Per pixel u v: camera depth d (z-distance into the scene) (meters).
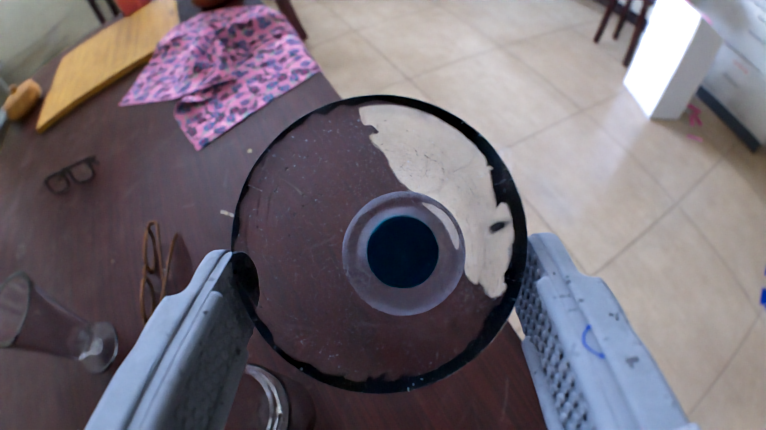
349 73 1.701
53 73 0.778
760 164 1.239
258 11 0.683
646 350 0.059
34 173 0.528
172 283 0.376
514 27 1.842
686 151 1.309
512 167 1.327
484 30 1.833
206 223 0.413
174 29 0.675
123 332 0.349
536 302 0.090
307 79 0.533
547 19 1.889
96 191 0.469
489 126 1.442
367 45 1.822
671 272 1.049
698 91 1.462
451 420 0.287
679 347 0.919
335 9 2.096
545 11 1.945
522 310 0.103
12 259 0.424
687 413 0.809
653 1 1.246
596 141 1.365
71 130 0.575
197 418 0.072
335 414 0.298
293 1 2.245
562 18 1.897
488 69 1.640
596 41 1.728
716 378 0.838
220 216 0.416
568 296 0.076
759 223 1.085
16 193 0.509
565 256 0.089
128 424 0.053
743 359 0.842
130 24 0.776
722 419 0.764
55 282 0.392
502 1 2.023
